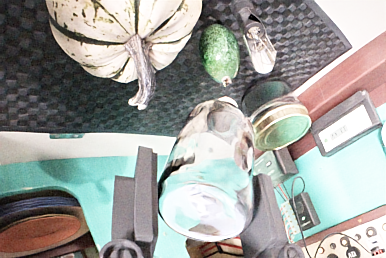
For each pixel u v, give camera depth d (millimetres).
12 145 173
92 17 88
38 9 90
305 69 320
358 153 444
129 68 133
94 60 113
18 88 128
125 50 120
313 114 401
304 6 205
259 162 498
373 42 303
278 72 304
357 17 249
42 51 117
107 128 242
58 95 161
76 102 182
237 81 287
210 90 279
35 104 152
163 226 350
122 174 310
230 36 185
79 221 323
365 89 377
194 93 270
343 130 412
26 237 279
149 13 102
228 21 189
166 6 105
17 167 195
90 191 268
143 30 111
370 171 445
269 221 101
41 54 119
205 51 182
